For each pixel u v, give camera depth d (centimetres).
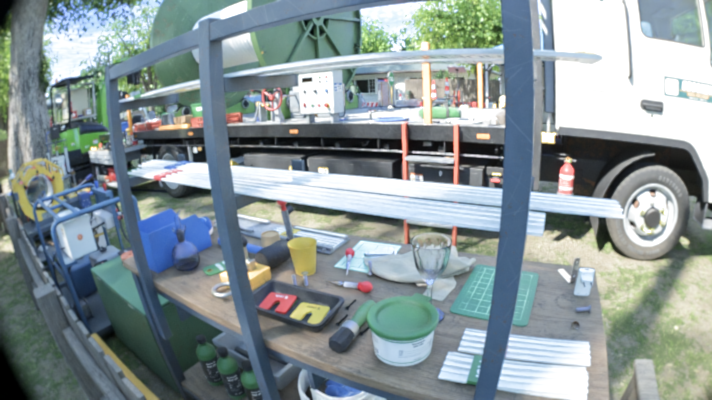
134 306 118.0
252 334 63.3
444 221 42.9
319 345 64.6
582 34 201.7
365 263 96.7
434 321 58.4
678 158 264.4
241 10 415.2
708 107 164.4
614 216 40.5
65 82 544.3
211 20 48.3
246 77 57.4
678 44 165.6
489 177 267.0
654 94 186.3
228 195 56.8
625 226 226.8
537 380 49.0
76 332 82.4
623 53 190.5
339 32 471.2
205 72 50.6
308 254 89.9
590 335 58.2
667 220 212.9
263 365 66.2
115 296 129.7
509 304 37.7
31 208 189.8
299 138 416.7
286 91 375.6
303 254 89.3
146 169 84.2
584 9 195.8
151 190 507.5
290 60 383.3
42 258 237.9
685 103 174.6
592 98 210.6
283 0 41.2
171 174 76.3
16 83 595.5
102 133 596.7
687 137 179.5
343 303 79.1
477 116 339.5
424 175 282.5
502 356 39.7
